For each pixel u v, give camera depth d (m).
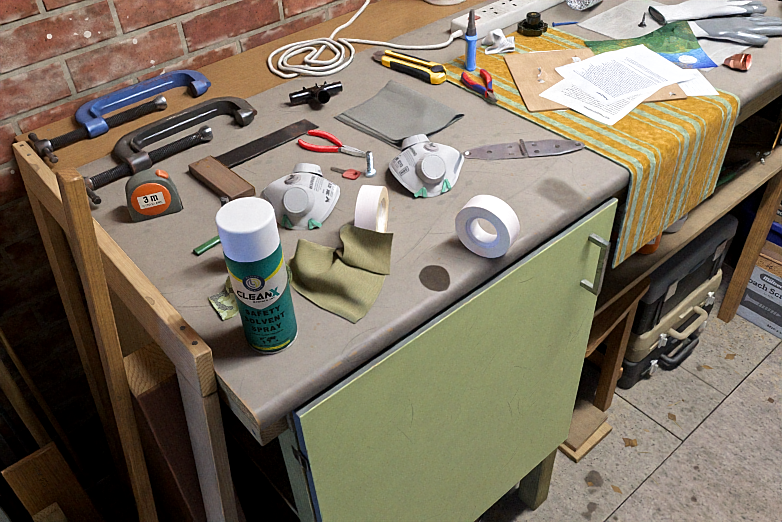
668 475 1.733
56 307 1.453
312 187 0.994
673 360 1.936
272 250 0.737
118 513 1.719
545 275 1.042
